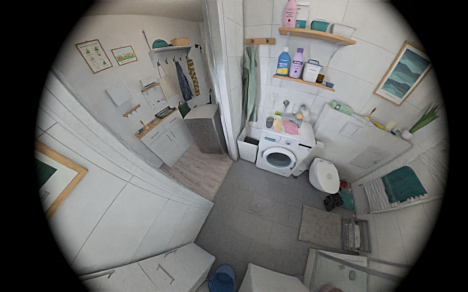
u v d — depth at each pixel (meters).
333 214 0.991
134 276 0.175
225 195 1.333
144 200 0.337
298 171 1.340
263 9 0.440
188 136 1.844
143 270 0.233
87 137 0.122
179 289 0.246
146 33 0.631
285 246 0.854
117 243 0.191
